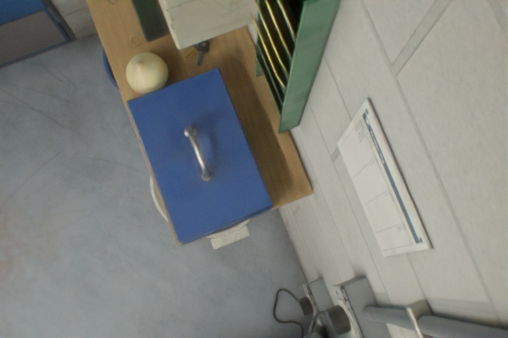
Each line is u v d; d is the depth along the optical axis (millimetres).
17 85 2188
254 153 1233
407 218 654
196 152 1118
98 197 2139
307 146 1114
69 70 2199
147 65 1186
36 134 2166
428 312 714
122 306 2090
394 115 591
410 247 684
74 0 1951
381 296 970
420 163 570
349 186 899
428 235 626
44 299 2089
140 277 2104
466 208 504
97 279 2101
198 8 925
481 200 469
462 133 458
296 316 2094
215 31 1030
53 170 2149
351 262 1118
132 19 1267
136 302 2093
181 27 965
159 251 2117
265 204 1152
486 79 393
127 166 2155
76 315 2084
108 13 1268
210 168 1159
